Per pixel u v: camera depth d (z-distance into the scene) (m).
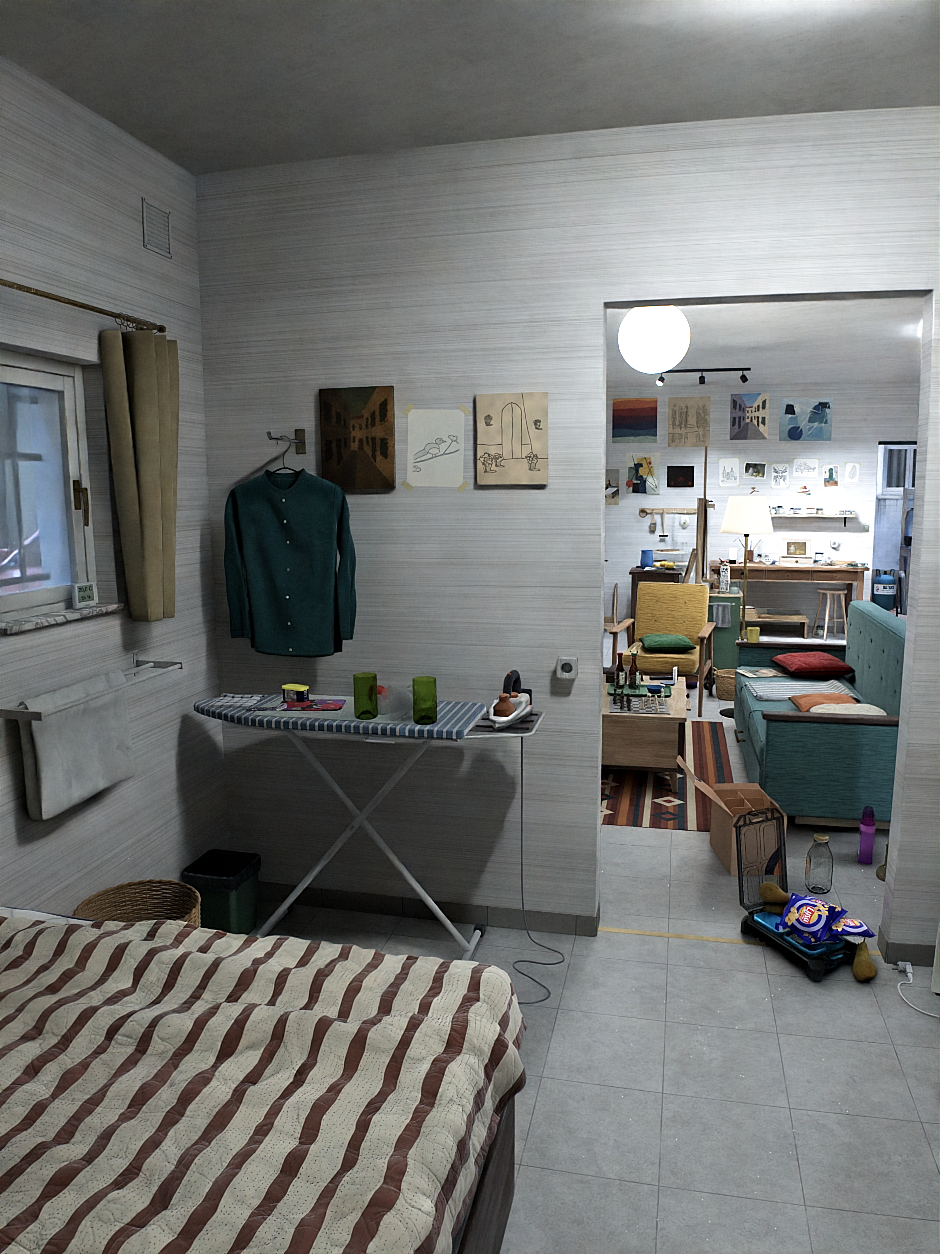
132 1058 1.442
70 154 2.337
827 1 1.883
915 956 2.806
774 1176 1.936
